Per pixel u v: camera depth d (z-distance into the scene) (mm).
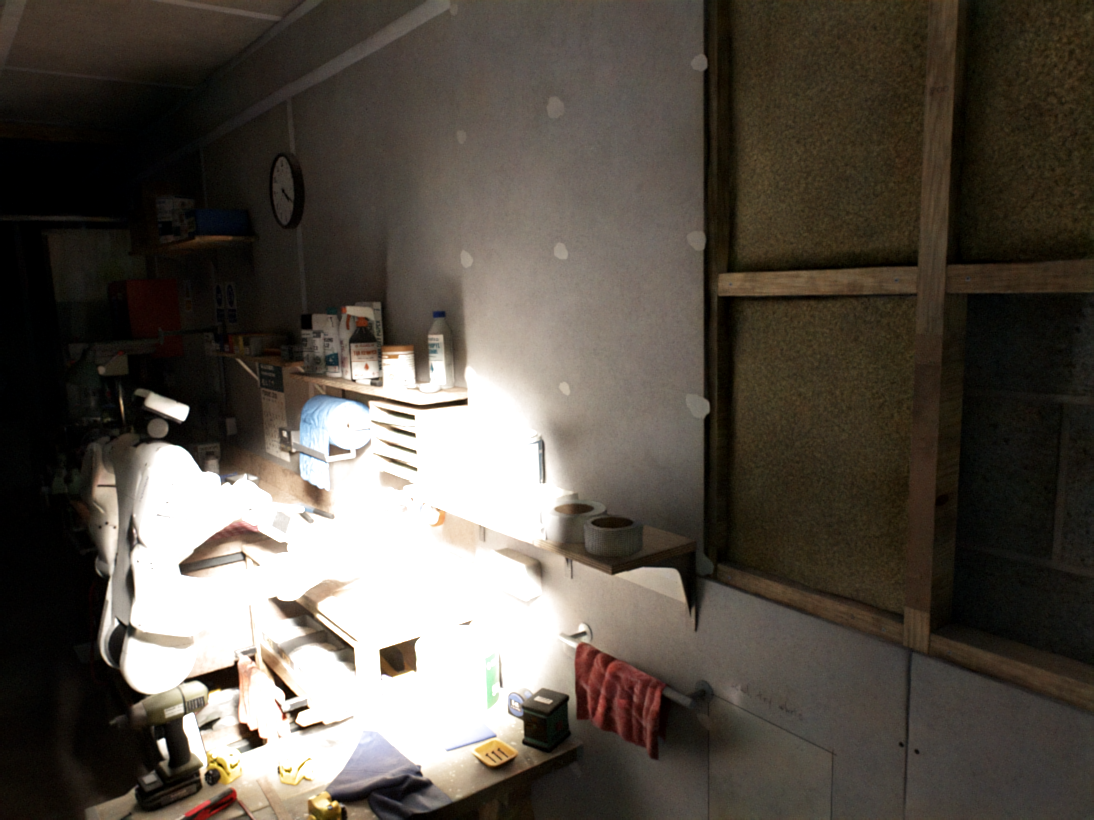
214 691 3295
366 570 2509
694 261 1440
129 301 4535
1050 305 1069
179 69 3607
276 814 1604
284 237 3233
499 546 2072
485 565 2139
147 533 1710
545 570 1922
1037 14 995
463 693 1924
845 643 1285
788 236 1318
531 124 1763
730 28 1362
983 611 1187
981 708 1122
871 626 1259
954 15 1054
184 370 4769
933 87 1086
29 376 6731
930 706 1182
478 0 1864
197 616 1831
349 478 2999
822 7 1216
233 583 1875
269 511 2447
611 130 1568
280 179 3121
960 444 1185
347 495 3033
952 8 1055
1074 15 963
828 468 1308
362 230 2666
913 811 1225
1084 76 958
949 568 1200
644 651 1672
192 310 4468
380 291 2615
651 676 1583
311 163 2933
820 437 1311
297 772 1708
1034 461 1107
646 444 1594
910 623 1206
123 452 1931
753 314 1394
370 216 2608
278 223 3165
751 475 1429
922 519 1171
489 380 2017
